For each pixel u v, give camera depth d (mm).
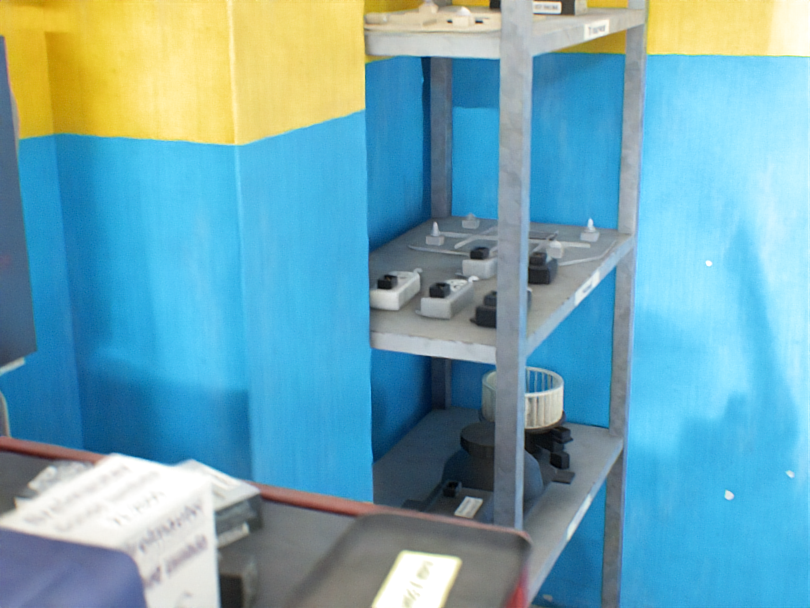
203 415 1261
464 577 785
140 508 647
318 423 1388
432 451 2119
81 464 884
